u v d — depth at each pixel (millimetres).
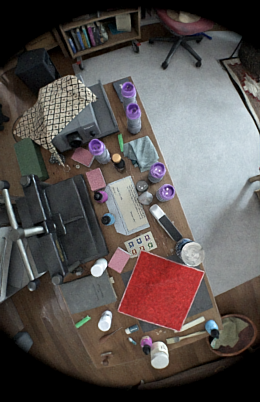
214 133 1562
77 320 701
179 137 1560
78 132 607
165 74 1600
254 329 1276
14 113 1590
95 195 645
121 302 702
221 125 1567
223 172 1540
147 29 1648
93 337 696
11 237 387
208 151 1552
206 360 1436
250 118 1572
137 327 687
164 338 695
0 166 1557
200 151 1552
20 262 908
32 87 1397
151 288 702
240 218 1514
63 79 628
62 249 586
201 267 714
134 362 1440
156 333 697
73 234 594
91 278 684
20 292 1484
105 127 665
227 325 1356
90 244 592
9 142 1571
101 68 1607
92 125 599
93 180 716
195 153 1551
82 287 682
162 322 693
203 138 1559
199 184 1534
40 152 733
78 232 595
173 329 690
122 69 1605
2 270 701
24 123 746
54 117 597
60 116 596
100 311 704
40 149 747
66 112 598
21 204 601
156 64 1608
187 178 1537
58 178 739
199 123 1568
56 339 1455
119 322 701
